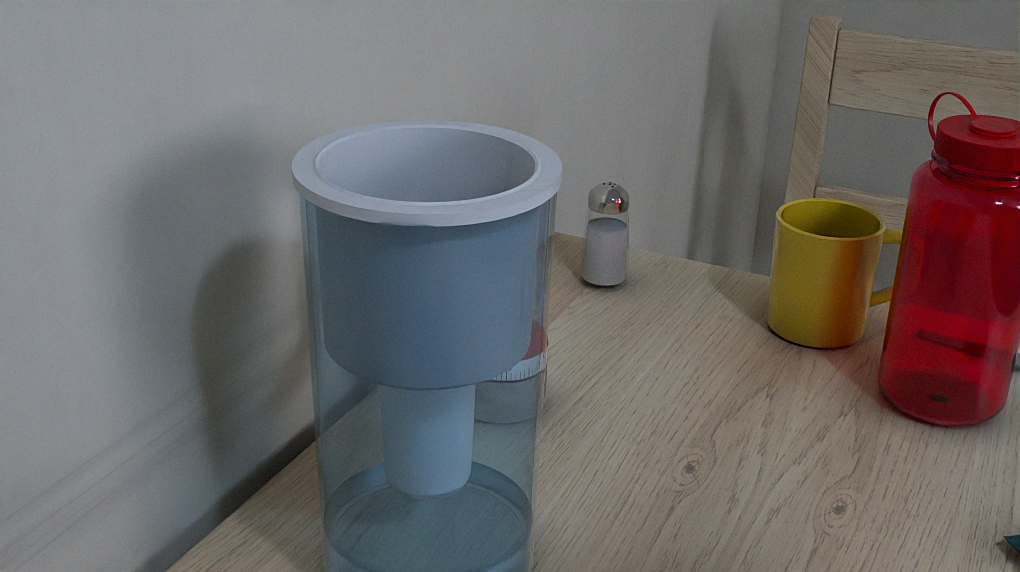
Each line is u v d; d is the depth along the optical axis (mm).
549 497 798
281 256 804
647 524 775
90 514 687
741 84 1783
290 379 846
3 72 567
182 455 752
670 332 1002
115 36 627
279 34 752
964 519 788
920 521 785
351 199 581
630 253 1136
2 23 561
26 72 579
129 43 637
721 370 949
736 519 782
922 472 834
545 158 636
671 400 908
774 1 1857
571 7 1155
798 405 906
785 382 935
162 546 753
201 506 782
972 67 1424
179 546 769
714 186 1766
